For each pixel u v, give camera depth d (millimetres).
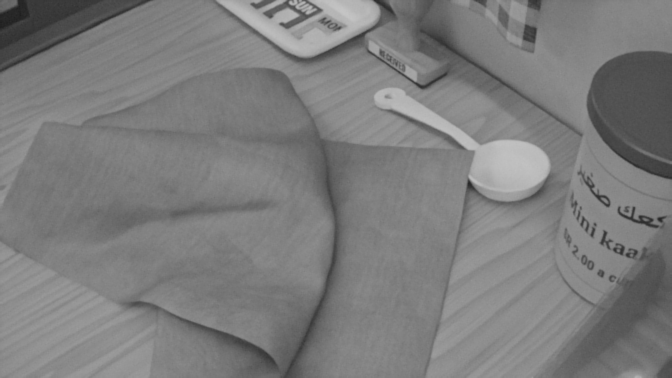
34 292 494
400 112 591
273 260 496
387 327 471
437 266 505
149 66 636
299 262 490
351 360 457
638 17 506
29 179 478
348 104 606
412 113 585
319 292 477
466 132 588
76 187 475
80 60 642
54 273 503
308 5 679
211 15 680
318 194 505
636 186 414
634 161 403
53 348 467
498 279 503
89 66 637
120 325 479
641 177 409
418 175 543
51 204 486
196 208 497
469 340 474
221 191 489
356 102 608
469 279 503
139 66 636
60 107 605
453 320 483
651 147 399
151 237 509
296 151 517
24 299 490
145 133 484
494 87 621
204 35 662
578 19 546
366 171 547
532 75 606
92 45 655
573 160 570
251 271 489
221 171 487
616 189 425
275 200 498
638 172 408
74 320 481
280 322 441
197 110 566
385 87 619
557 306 489
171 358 448
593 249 461
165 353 450
